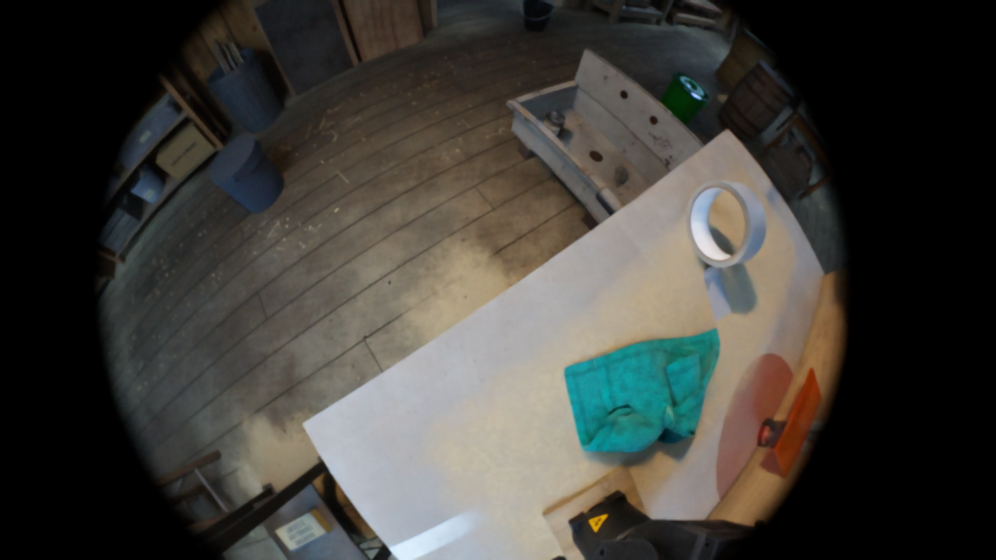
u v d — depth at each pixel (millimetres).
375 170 1357
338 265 1198
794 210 1471
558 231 1270
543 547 174
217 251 1209
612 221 269
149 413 880
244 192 1092
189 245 1220
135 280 1132
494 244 1241
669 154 1060
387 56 1727
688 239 266
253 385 1014
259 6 881
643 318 238
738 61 1641
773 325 237
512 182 1346
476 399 217
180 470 606
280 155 1406
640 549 89
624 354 215
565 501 185
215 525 458
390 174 1348
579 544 151
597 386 215
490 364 225
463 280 1186
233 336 1076
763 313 241
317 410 1006
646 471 194
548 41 1858
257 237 1236
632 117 1114
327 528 687
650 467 195
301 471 912
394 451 201
